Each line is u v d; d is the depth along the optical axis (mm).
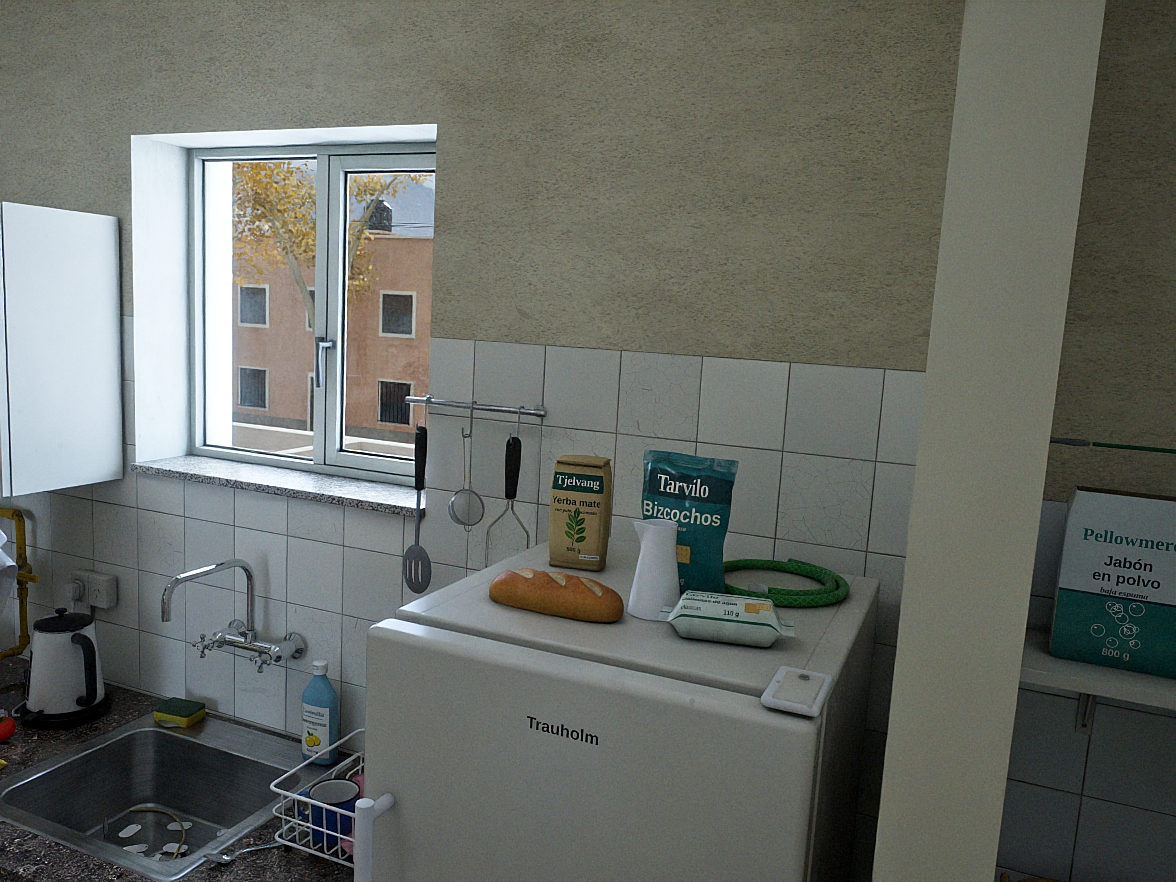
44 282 1936
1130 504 1231
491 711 1071
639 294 1614
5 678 2261
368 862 1100
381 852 1160
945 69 1381
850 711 1226
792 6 1460
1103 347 1338
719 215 1543
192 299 2246
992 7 734
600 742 1017
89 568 2264
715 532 1287
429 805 1122
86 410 2059
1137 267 1310
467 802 1098
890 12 1403
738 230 1532
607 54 1591
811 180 1477
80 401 2043
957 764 808
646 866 1011
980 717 796
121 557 2215
